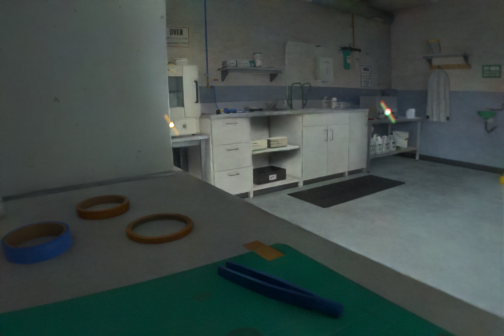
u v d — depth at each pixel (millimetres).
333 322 216
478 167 4136
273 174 3597
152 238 366
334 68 4533
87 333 206
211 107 3632
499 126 3760
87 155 663
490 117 3682
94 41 624
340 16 4438
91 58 629
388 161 5015
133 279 289
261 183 3526
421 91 4829
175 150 3526
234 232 397
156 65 706
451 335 181
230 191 3197
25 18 539
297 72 4194
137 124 709
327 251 333
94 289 269
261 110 3482
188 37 3349
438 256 1873
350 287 259
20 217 459
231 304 246
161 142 746
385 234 2296
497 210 2537
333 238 2303
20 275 284
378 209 2842
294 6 3987
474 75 3963
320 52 4345
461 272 1644
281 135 3879
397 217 2612
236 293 262
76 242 370
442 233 2206
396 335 193
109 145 685
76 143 646
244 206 494
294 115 3607
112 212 458
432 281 1605
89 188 633
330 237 2324
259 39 3811
